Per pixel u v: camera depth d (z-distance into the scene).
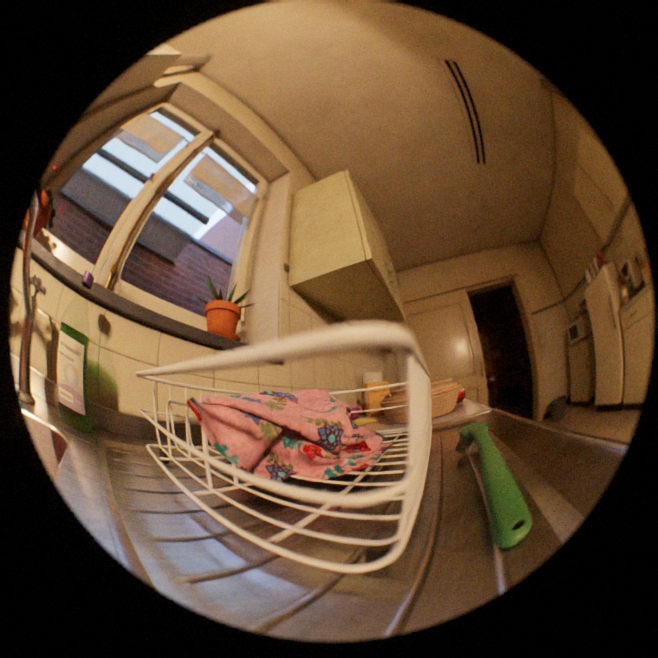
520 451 0.100
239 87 0.461
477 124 0.622
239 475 0.059
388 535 0.071
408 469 0.061
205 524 0.061
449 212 1.787
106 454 0.058
